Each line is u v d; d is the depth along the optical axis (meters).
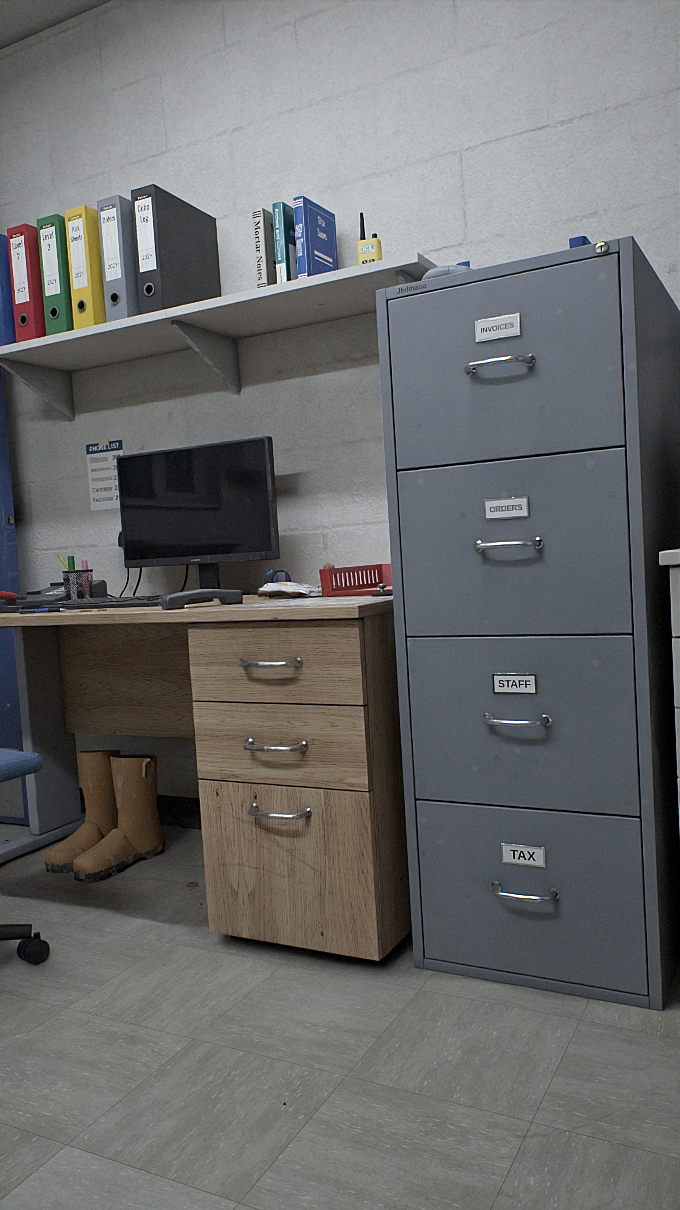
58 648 2.779
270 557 2.374
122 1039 1.583
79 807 2.842
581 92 2.087
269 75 2.456
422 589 1.705
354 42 2.334
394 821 1.826
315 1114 1.337
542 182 2.145
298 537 2.540
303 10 2.393
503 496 1.617
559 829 1.622
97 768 2.596
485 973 1.714
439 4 2.223
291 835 1.820
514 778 1.653
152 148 2.654
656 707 1.590
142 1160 1.259
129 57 2.664
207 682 1.884
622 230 2.071
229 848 1.895
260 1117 1.338
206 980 1.784
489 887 1.695
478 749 1.681
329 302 2.253
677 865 1.767
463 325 1.624
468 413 1.634
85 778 2.600
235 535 2.419
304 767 1.792
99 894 2.292
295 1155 1.249
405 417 1.691
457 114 2.226
